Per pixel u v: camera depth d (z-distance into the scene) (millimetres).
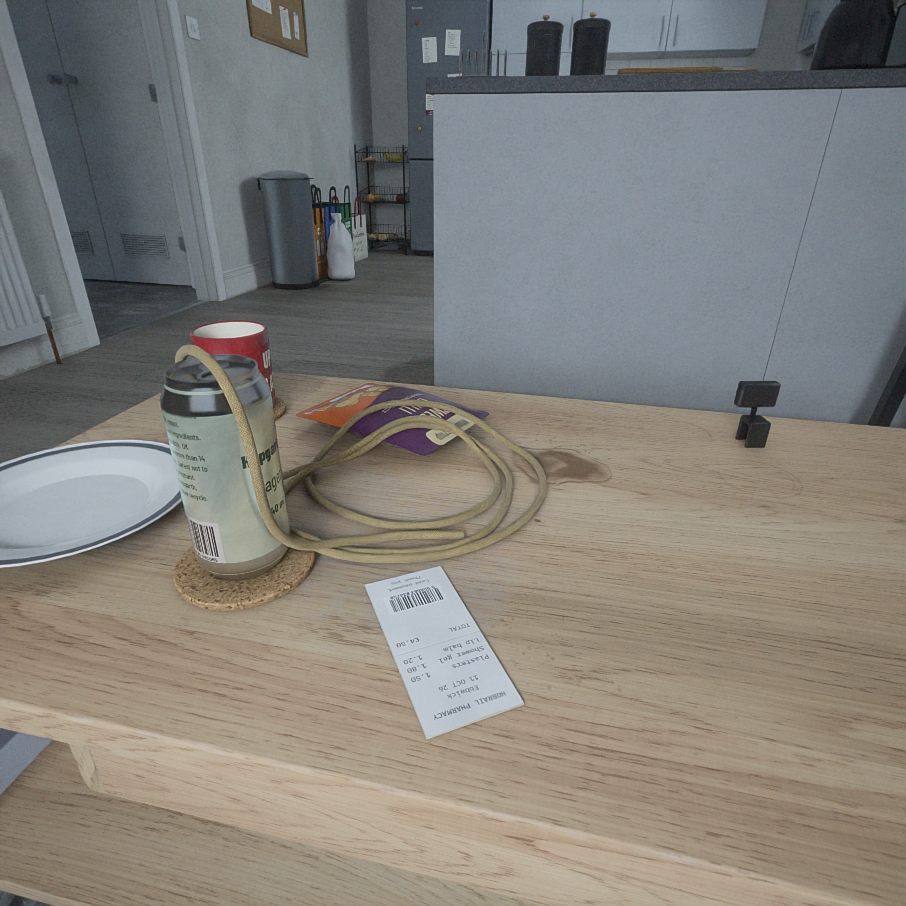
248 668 342
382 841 351
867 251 1550
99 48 2995
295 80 3693
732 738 305
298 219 3313
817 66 1472
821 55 1460
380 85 4855
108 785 394
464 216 1734
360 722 310
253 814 370
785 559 445
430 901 481
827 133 1460
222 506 368
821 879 246
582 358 1842
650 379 1823
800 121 1462
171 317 2815
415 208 4621
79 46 3013
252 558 392
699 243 1628
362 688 330
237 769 298
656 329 1754
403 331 2645
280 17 3439
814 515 502
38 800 553
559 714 316
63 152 3281
